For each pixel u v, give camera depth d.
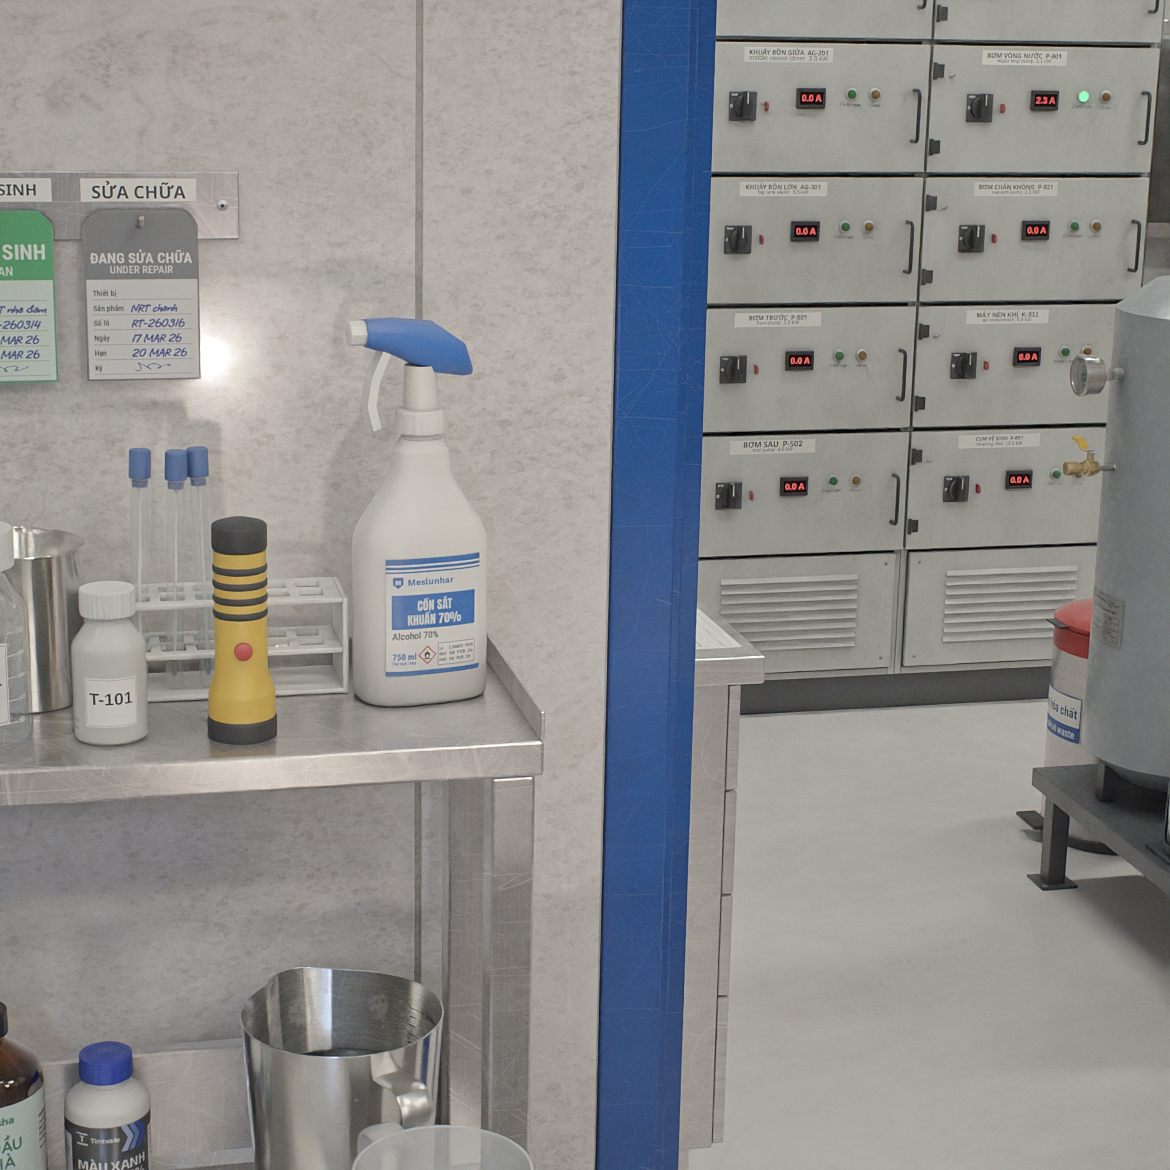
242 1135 1.749
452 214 1.658
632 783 1.799
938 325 5.638
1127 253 5.705
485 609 1.586
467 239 1.665
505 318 1.686
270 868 1.750
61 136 1.583
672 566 1.762
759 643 5.743
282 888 1.756
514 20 1.634
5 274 1.583
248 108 1.607
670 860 1.852
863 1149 3.637
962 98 5.508
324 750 1.480
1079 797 4.564
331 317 1.656
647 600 1.764
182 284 1.612
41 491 1.640
